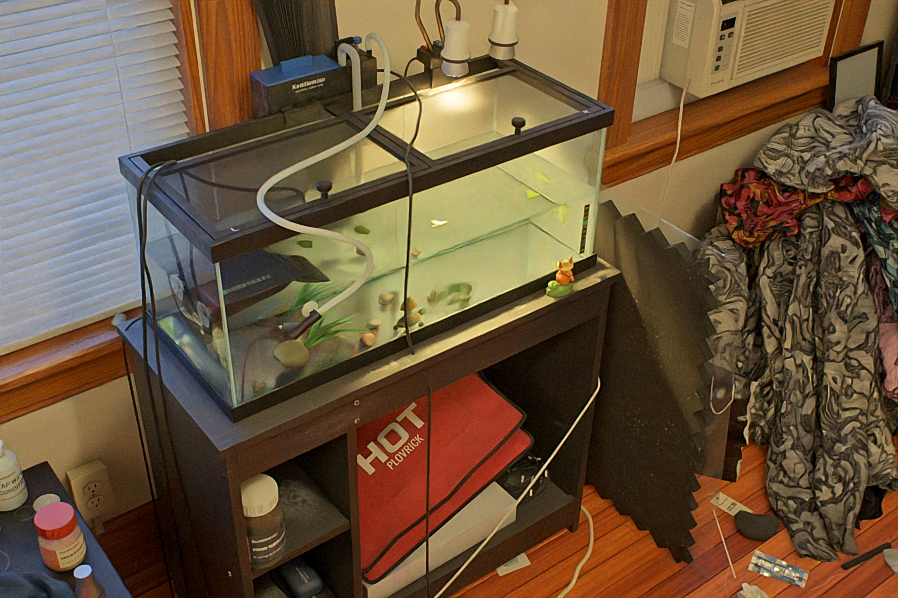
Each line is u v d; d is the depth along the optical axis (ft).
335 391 5.591
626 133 8.383
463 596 7.411
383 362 5.798
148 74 5.850
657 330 6.552
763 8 8.410
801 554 7.703
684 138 8.895
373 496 6.940
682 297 6.192
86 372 6.365
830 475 8.020
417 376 5.919
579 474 7.548
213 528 5.965
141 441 6.403
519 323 6.189
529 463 8.034
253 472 5.487
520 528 7.446
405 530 6.712
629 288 6.588
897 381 8.211
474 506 7.353
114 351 6.415
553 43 7.497
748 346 8.720
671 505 7.378
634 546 7.813
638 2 7.734
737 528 7.977
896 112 8.543
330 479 6.329
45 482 5.965
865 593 7.499
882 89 10.621
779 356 8.521
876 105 8.589
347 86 6.096
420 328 5.893
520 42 7.298
